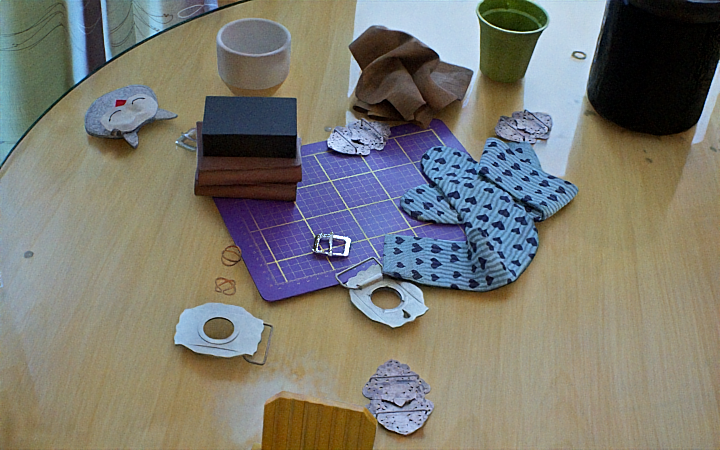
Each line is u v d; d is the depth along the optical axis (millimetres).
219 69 1195
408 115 1161
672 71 1152
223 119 1049
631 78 1177
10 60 1802
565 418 896
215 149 1043
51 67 1892
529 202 1088
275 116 1059
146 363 911
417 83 1202
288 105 1075
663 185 1159
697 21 1108
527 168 1137
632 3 1128
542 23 1262
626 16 1143
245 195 1067
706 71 1167
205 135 1030
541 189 1109
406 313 956
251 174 1045
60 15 1850
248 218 1054
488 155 1134
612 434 886
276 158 1054
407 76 1196
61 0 1824
